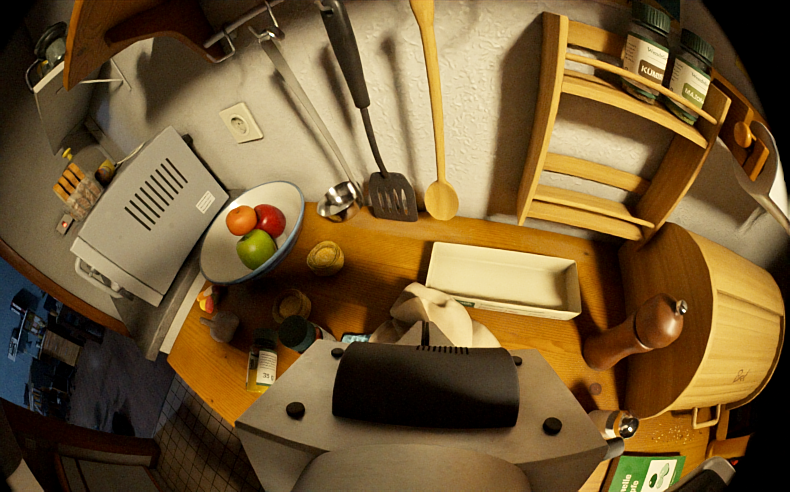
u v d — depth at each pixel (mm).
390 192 353
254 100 325
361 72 192
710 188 96
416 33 184
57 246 517
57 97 151
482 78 203
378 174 331
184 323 437
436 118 209
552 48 114
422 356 72
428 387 62
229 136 420
